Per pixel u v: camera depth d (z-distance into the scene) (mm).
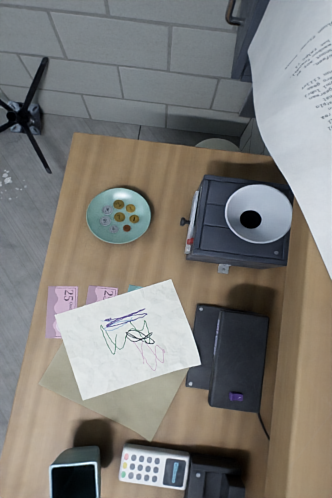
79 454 543
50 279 647
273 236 491
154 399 610
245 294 643
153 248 658
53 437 599
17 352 1485
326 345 141
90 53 1180
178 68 1199
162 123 1623
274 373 618
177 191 678
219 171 686
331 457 134
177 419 604
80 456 535
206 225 534
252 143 1374
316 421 136
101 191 678
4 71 1361
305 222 156
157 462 570
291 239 170
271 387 614
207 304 640
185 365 613
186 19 976
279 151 166
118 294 643
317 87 163
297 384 139
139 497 583
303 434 135
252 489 585
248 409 514
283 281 648
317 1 177
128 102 1472
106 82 1344
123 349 624
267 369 620
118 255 656
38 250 1564
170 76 1250
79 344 625
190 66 1179
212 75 1213
